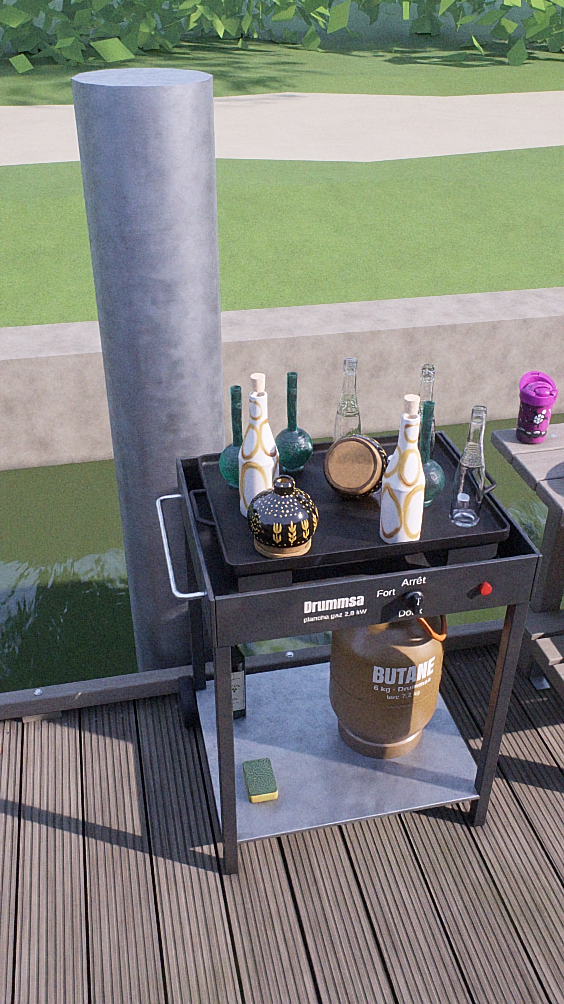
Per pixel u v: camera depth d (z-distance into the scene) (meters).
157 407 1.986
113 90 1.633
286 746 2.087
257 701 2.210
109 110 1.656
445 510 1.721
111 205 1.760
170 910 1.853
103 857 1.958
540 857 1.966
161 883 1.905
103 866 1.939
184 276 1.844
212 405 2.058
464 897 1.882
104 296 1.889
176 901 1.870
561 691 2.152
